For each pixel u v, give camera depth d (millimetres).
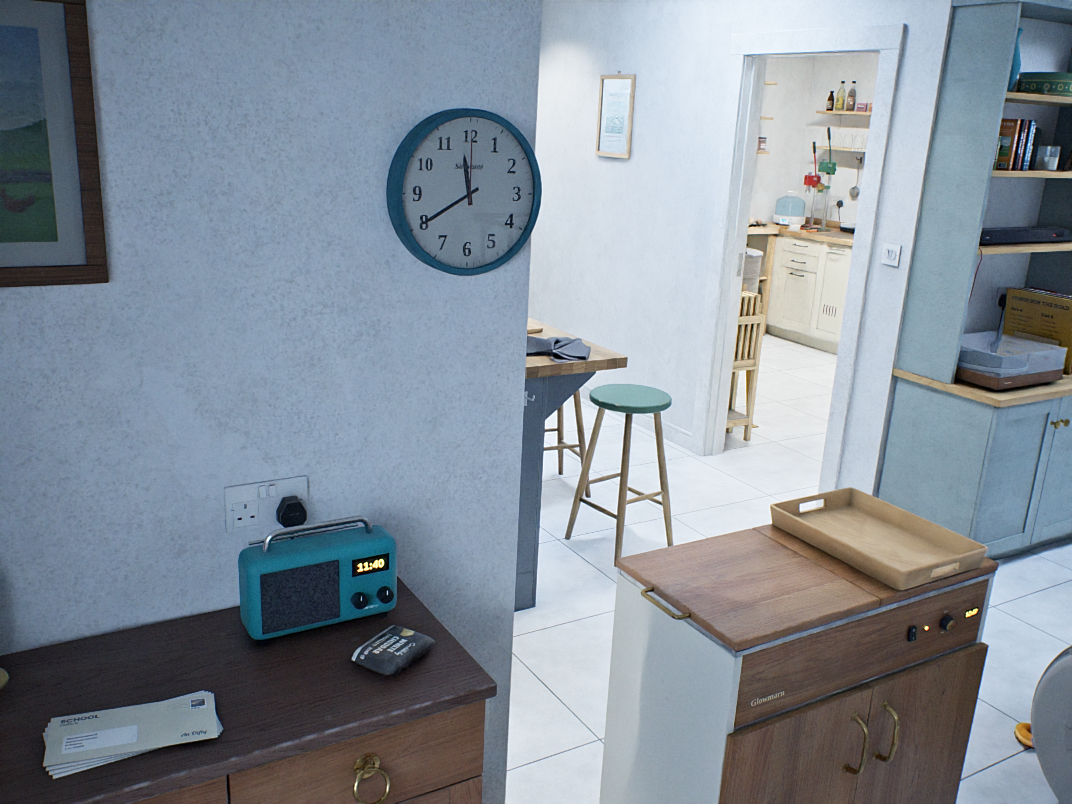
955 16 3598
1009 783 2646
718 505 4470
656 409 3706
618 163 5493
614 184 5548
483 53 1678
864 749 1996
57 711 1394
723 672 1834
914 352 3916
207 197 1511
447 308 1779
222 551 1686
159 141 1454
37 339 1444
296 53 1520
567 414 5720
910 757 2176
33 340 1442
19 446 1472
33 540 1520
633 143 5353
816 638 1909
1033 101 3682
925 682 2121
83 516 1549
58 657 1527
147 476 1584
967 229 3651
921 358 3891
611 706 2195
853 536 2262
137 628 1621
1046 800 2585
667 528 3963
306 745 1367
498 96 1714
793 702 1929
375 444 1780
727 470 4927
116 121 1418
